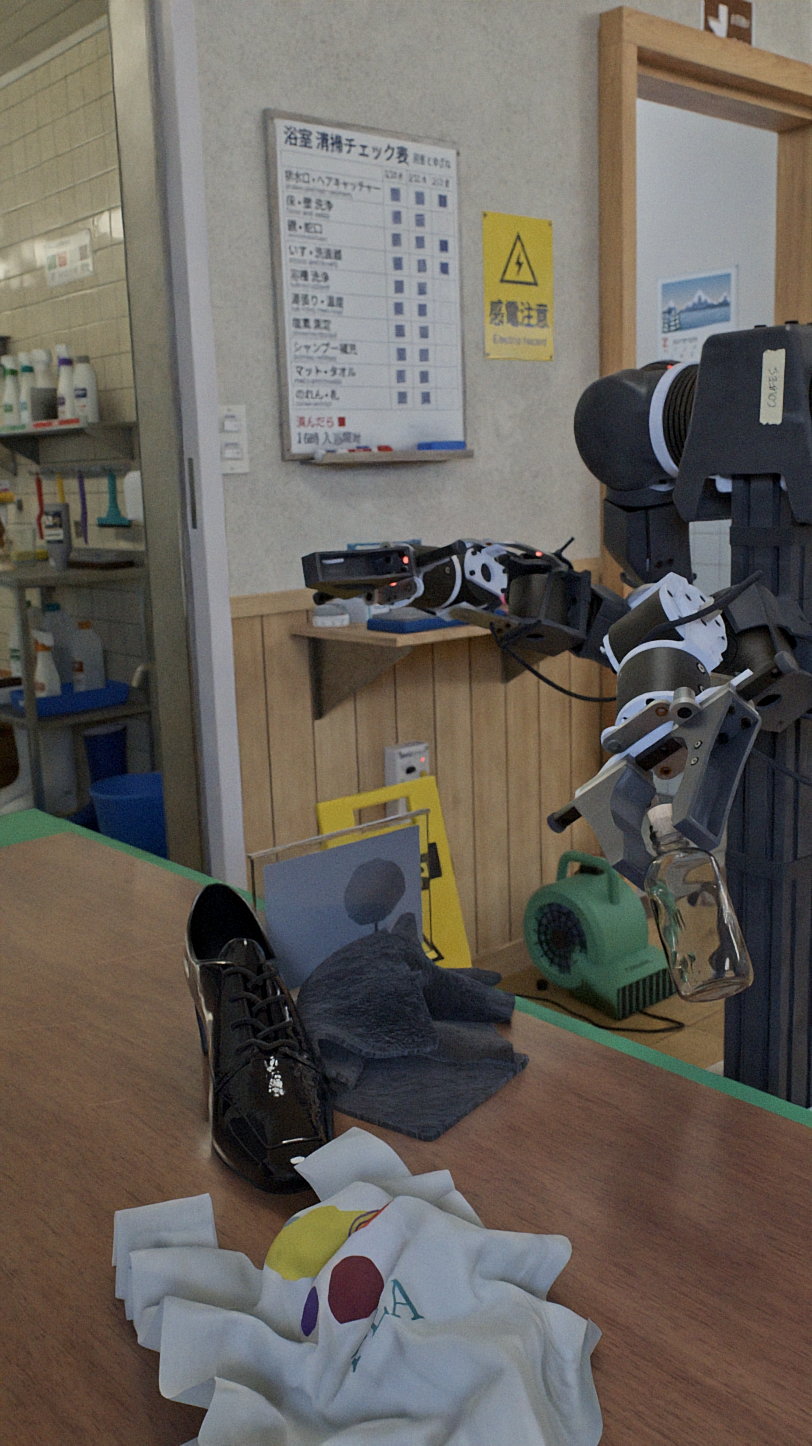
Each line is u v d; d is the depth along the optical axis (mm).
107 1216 715
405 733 2611
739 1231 680
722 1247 667
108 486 3808
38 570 3806
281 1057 779
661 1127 789
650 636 779
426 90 2445
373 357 2420
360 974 917
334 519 2426
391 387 2458
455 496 2622
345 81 2321
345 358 2378
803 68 3103
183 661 2269
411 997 885
